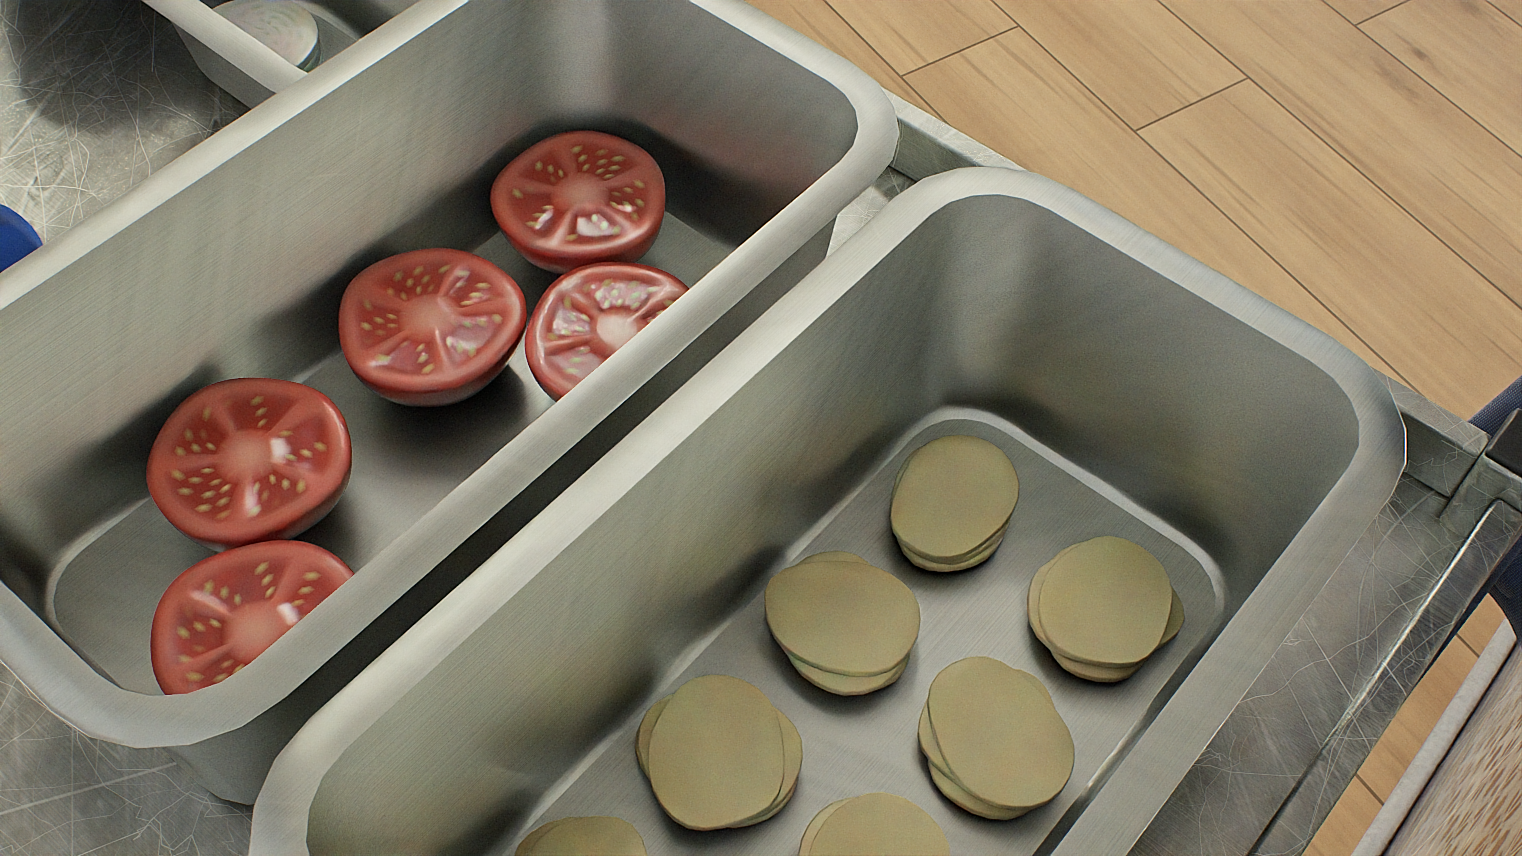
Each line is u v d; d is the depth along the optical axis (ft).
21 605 1.365
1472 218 6.059
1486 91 6.484
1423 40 6.662
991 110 6.348
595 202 1.968
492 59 1.925
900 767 1.646
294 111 1.731
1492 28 6.718
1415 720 4.811
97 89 2.219
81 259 1.601
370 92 1.796
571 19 1.969
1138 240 1.648
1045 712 1.639
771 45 1.813
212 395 1.779
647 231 1.942
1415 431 1.829
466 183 1.998
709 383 1.525
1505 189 6.155
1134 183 6.126
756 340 1.557
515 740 1.514
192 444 1.743
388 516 1.812
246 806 1.608
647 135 2.057
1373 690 1.612
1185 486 1.772
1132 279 1.650
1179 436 1.734
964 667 1.666
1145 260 1.632
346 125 1.792
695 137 1.994
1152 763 1.304
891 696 1.693
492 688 1.431
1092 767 1.651
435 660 1.344
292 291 1.853
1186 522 1.804
